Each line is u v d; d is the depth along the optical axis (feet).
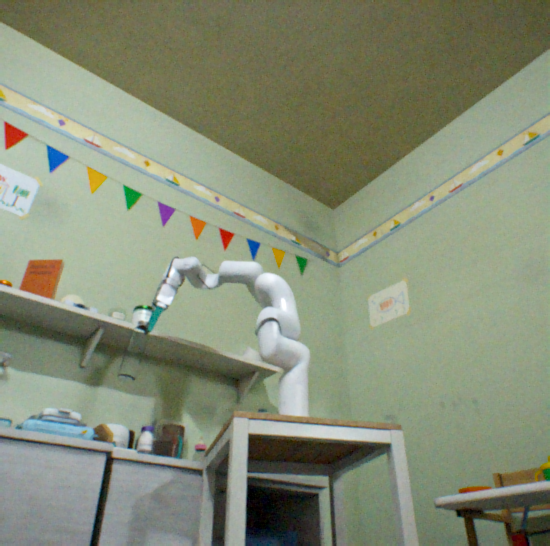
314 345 9.296
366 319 9.678
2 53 7.626
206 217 8.936
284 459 5.154
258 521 6.713
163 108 9.330
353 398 9.225
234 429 3.831
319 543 5.729
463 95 9.163
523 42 8.280
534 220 7.495
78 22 7.899
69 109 7.991
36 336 6.081
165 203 8.439
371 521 7.971
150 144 8.835
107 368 6.486
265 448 4.747
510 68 8.695
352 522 8.010
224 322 8.120
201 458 6.137
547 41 8.269
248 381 7.503
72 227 7.073
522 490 4.480
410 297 8.960
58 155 7.440
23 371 5.809
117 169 8.085
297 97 9.159
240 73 8.718
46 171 7.203
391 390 8.570
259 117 9.537
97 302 6.809
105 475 4.570
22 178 6.900
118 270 7.251
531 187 7.736
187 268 6.175
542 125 7.968
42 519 3.835
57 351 6.165
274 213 10.301
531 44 8.312
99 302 6.828
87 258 7.009
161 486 4.741
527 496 4.581
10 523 3.694
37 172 7.100
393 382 8.596
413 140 10.074
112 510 4.368
